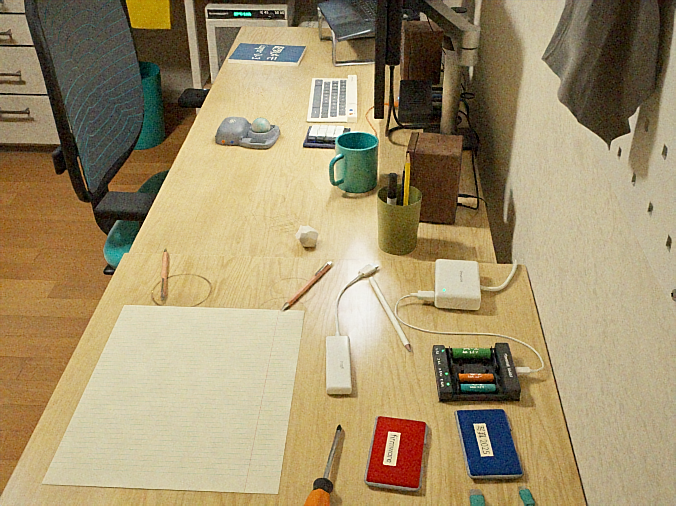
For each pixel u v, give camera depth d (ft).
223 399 3.199
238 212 4.579
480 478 2.842
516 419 3.112
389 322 3.622
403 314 3.672
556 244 3.378
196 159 5.145
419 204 4.083
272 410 3.148
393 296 3.789
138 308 3.704
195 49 9.517
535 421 3.103
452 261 3.876
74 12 5.625
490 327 3.592
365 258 4.180
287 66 6.577
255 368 3.355
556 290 3.354
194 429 3.062
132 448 2.980
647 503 2.191
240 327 3.586
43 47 4.984
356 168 4.672
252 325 3.598
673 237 1.883
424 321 3.628
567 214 3.200
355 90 6.001
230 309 3.698
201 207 4.626
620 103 2.168
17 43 9.525
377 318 3.647
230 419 3.106
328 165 5.076
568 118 3.230
